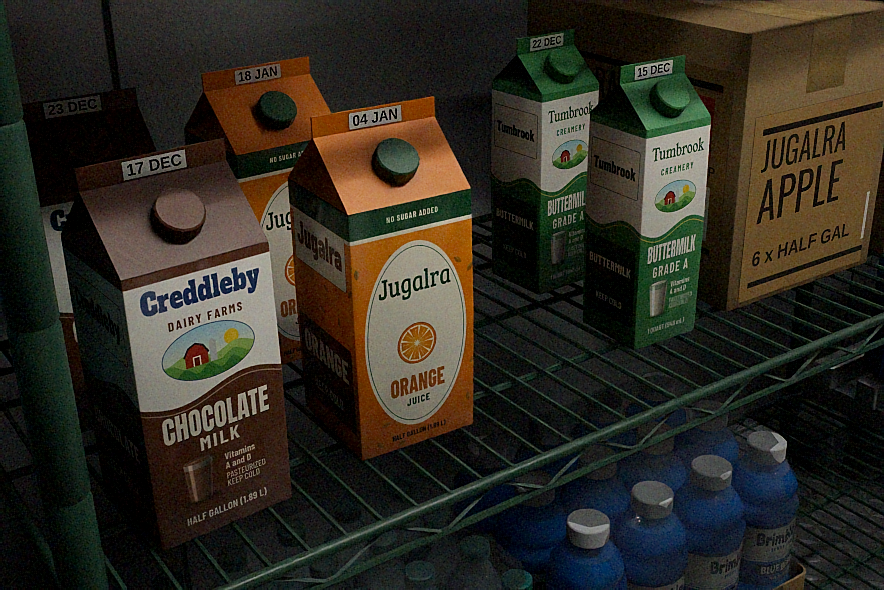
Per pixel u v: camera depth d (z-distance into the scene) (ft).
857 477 5.945
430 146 2.481
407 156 2.400
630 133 2.852
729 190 3.138
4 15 1.564
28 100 3.174
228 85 2.817
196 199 2.129
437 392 2.615
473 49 4.013
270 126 2.804
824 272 3.478
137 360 2.090
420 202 2.402
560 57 3.208
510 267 3.484
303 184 2.495
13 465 3.521
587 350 3.072
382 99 3.861
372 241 2.370
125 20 3.257
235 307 2.188
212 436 2.252
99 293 2.134
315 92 2.924
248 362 2.248
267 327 2.250
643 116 2.819
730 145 3.093
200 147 2.200
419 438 2.636
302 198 2.504
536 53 3.227
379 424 2.555
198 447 2.239
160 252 2.081
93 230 2.159
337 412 2.626
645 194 2.870
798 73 3.089
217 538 4.082
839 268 3.520
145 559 3.929
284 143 2.802
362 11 3.700
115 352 2.150
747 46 2.956
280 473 2.396
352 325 2.425
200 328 2.153
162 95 3.398
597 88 3.277
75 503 1.863
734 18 3.139
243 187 2.764
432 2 3.846
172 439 2.194
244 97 2.824
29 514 2.407
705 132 2.915
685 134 2.877
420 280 2.473
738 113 3.040
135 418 2.156
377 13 3.736
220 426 2.256
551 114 3.194
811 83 3.134
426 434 2.643
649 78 2.892
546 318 4.696
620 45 3.367
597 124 2.956
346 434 2.611
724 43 3.020
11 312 1.708
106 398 2.278
